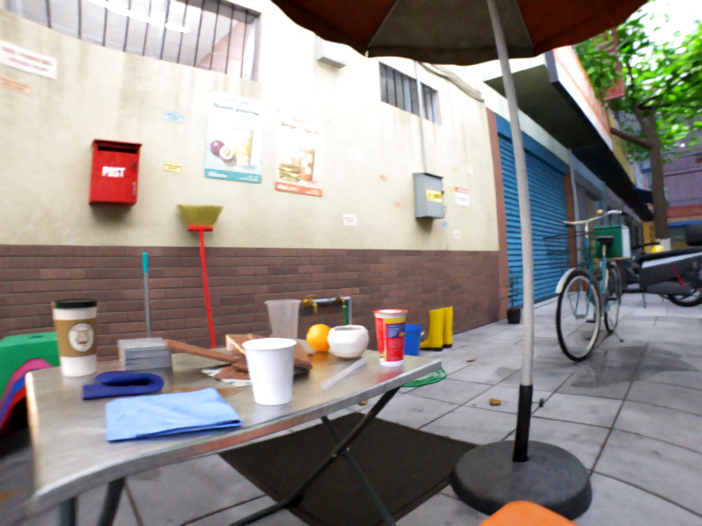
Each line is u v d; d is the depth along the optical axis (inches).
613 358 94.28
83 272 69.07
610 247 122.62
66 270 66.52
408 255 141.58
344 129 123.15
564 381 82.29
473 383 91.09
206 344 88.25
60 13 115.04
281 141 106.19
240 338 32.38
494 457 45.67
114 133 74.28
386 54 83.01
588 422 57.38
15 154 60.82
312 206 112.84
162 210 82.58
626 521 34.63
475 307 174.09
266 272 101.28
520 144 44.61
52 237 64.80
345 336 32.88
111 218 73.98
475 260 175.65
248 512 39.62
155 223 81.30
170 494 41.85
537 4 66.21
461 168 172.03
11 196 60.17
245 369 27.66
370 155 130.78
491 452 47.66
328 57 115.15
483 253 181.51
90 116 70.29
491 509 36.73
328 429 37.98
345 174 122.40
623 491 38.80
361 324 123.86
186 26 128.64
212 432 17.05
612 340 115.60
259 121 101.38
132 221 77.44
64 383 22.40
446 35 77.01
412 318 141.48
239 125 97.11
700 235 162.42
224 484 45.88
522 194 44.49
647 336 114.53
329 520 38.46
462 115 177.45
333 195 118.54
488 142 194.66
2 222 59.15
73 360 24.04
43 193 63.80
